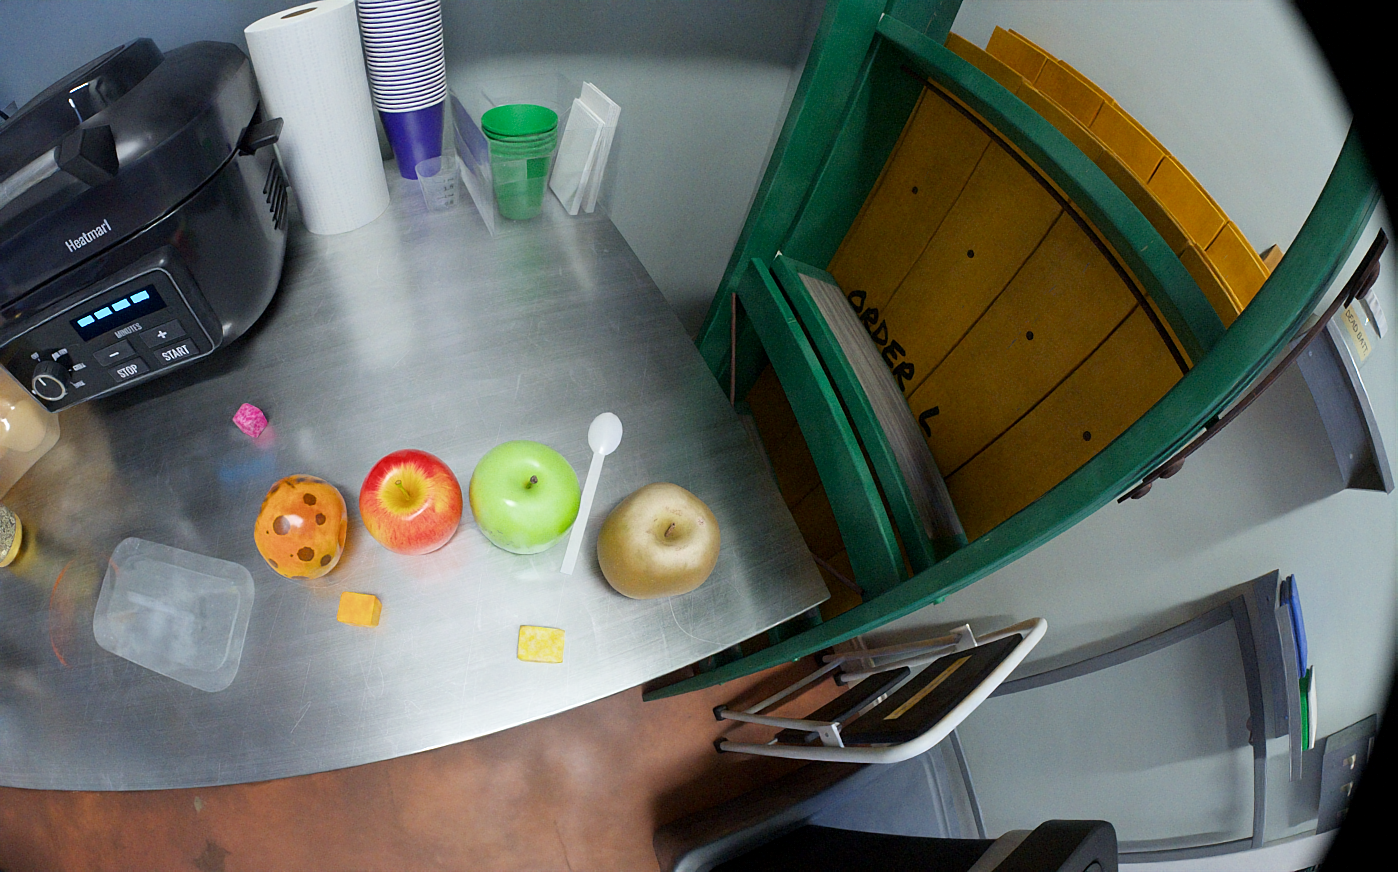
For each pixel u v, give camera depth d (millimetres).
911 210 384
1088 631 449
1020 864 207
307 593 355
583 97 503
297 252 548
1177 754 228
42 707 270
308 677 323
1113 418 209
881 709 643
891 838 442
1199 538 256
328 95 409
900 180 386
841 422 398
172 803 865
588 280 527
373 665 332
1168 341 130
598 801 980
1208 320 87
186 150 277
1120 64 187
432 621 351
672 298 1303
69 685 287
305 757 294
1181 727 236
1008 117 178
